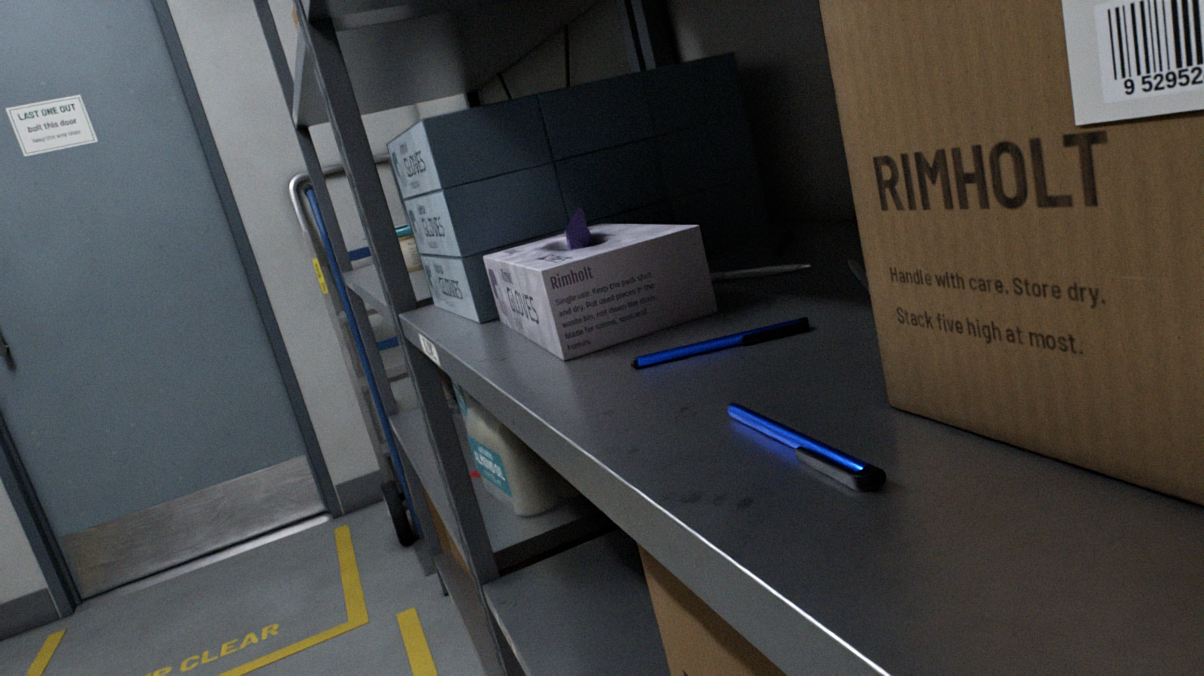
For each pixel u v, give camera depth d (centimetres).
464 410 167.0
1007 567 21.7
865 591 22.2
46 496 269.2
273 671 203.0
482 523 108.1
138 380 275.0
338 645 207.6
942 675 18.4
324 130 280.0
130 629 247.0
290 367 284.7
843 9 29.3
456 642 195.5
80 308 266.4
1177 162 19.8
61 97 257.6
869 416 33.8
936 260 28.7
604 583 101.7
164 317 275.6
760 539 26.3
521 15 121.2
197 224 275.9
